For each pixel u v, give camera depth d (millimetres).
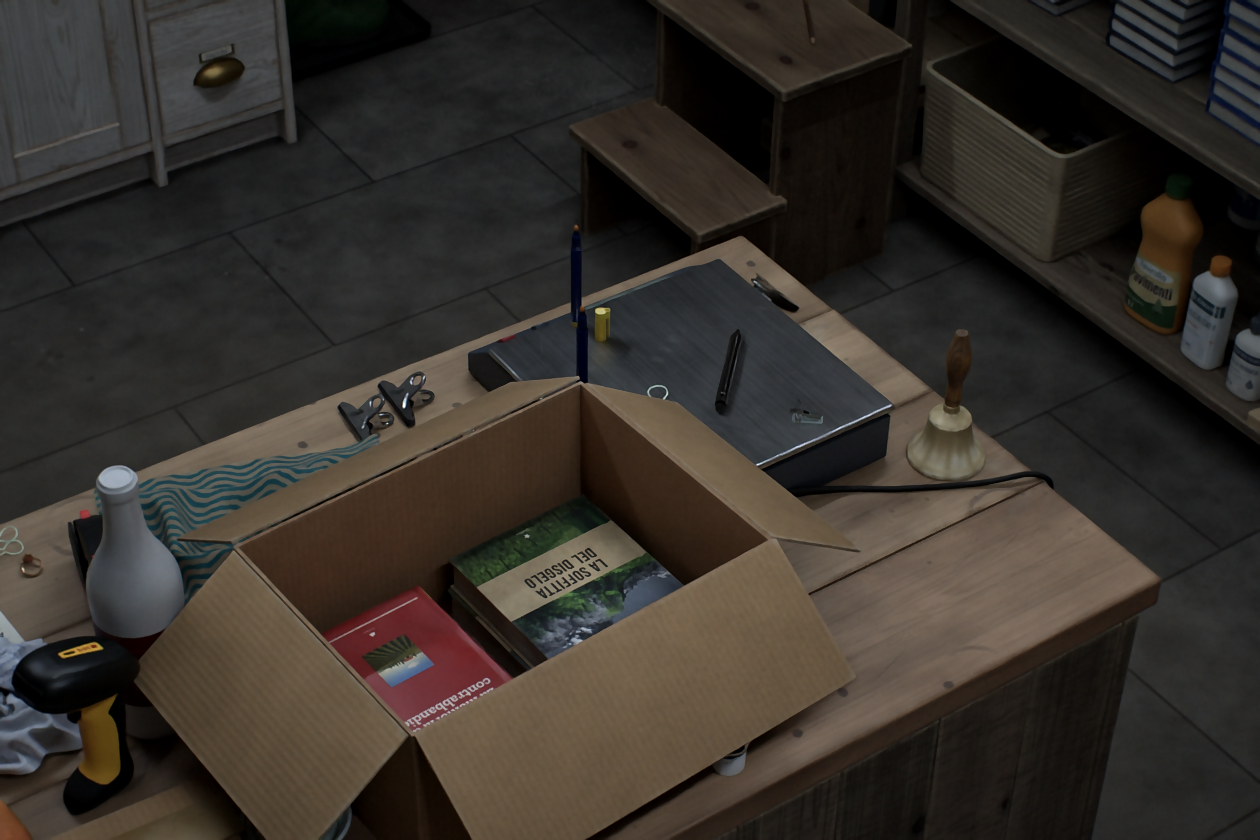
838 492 2343
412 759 1840
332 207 4228
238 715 1907
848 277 4079
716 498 2049
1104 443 3734
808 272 4039
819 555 2270
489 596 2107
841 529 2299
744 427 2311
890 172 4019
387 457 2116
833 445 2319
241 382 3827
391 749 1824
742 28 3879
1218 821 3119
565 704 1873
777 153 3827
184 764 2048
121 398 3791
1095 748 2366
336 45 4653
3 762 2044
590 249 4136
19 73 3981
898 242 4165
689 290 2490
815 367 2388
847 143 3912
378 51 4644
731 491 2076
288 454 2378
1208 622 3416
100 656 1920
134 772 2040
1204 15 3561
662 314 2456
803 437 2300
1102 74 3623
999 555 2273
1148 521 3588
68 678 1886
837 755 2077
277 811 1848
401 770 1870
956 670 2150
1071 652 2226
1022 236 3927
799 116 3806
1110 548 2283
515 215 4216
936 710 2136
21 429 3726
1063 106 4164
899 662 2157
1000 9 3778
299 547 2039
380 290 4032
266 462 2364
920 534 2295
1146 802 3144
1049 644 2191
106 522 1932
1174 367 3696
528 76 4594
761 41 3846
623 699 1894
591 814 1849
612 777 1866
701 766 1899
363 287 4038
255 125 4370
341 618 2126
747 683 1941
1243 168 3419
